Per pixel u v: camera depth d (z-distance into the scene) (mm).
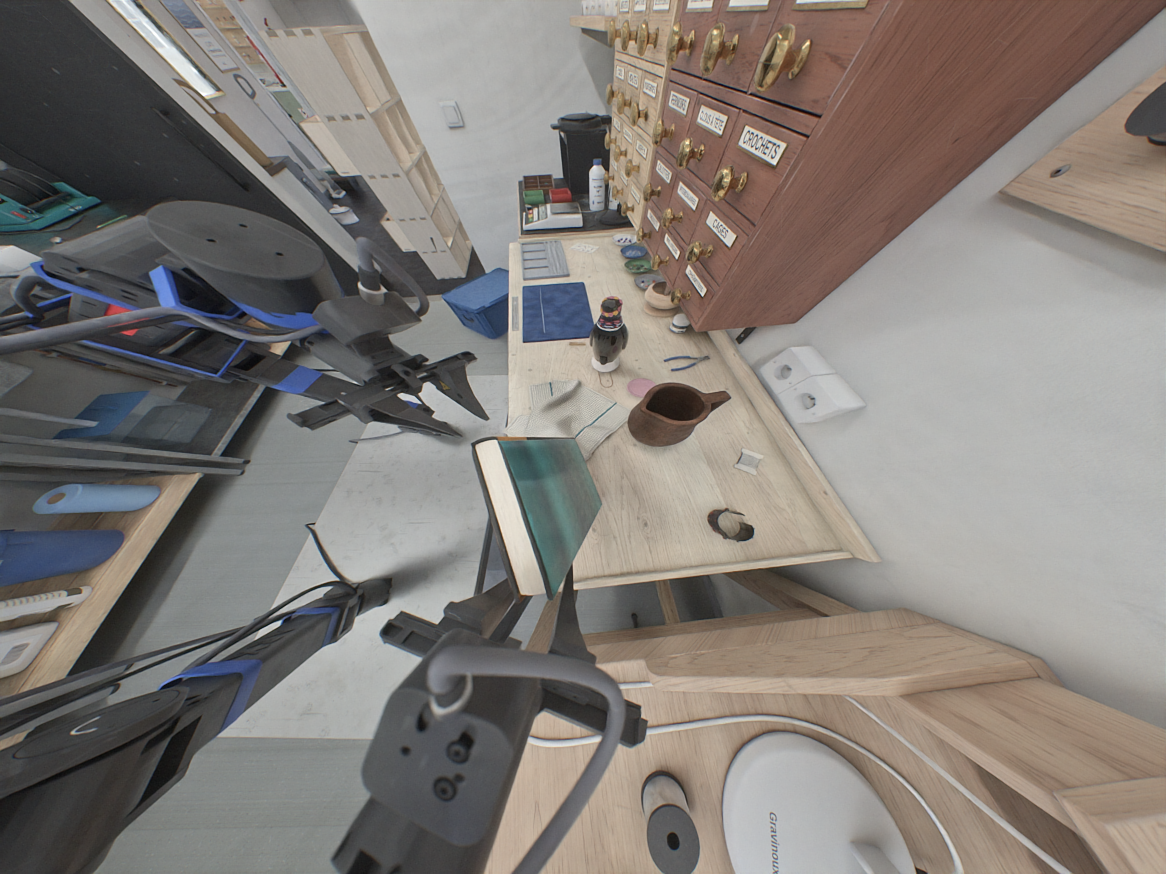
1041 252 208
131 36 1955
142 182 1231
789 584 493
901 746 258
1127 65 167
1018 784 166
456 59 1005
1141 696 199
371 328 147
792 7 197
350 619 356
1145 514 186
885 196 245
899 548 344
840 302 364
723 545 416
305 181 2751
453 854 83
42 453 1115
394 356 206
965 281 249
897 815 237
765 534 424
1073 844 226
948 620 306
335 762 821
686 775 252
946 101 184
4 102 975
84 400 1230
